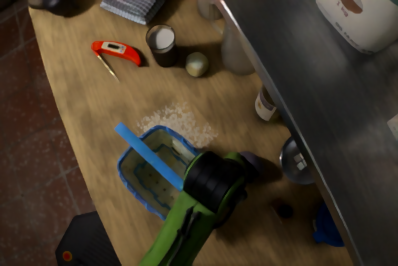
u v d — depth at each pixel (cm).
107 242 139.3
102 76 87.0
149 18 86.6
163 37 77.3
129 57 85.0
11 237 166.2
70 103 86.0
